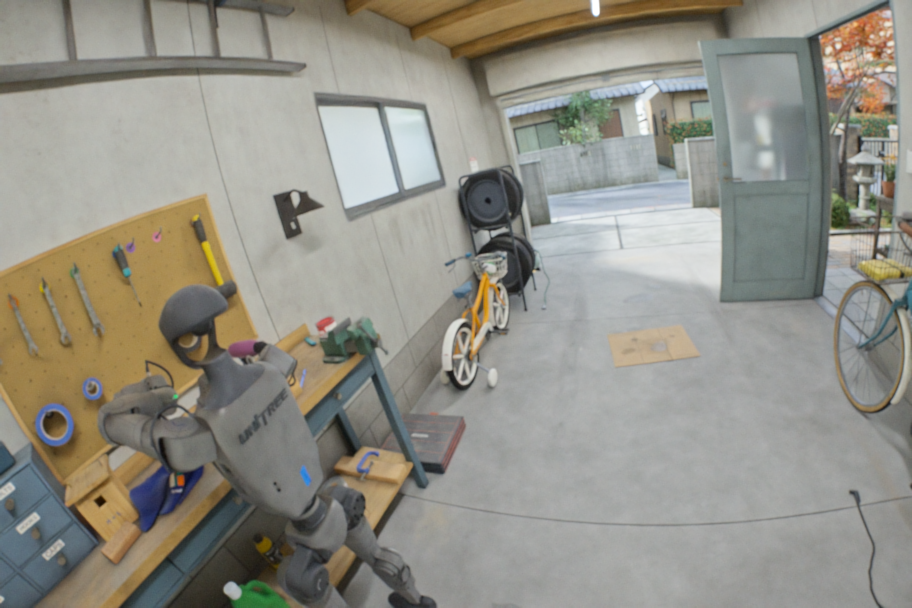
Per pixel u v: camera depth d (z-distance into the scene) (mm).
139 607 435
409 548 1338
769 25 1738
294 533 647
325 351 1249
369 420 1916
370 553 906
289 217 1474
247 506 795
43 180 537
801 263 2030
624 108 10677
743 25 2162
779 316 2047
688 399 1702
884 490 714
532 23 2875
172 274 963
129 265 815
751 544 883
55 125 541
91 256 693
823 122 1558
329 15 1652
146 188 872
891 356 1098
